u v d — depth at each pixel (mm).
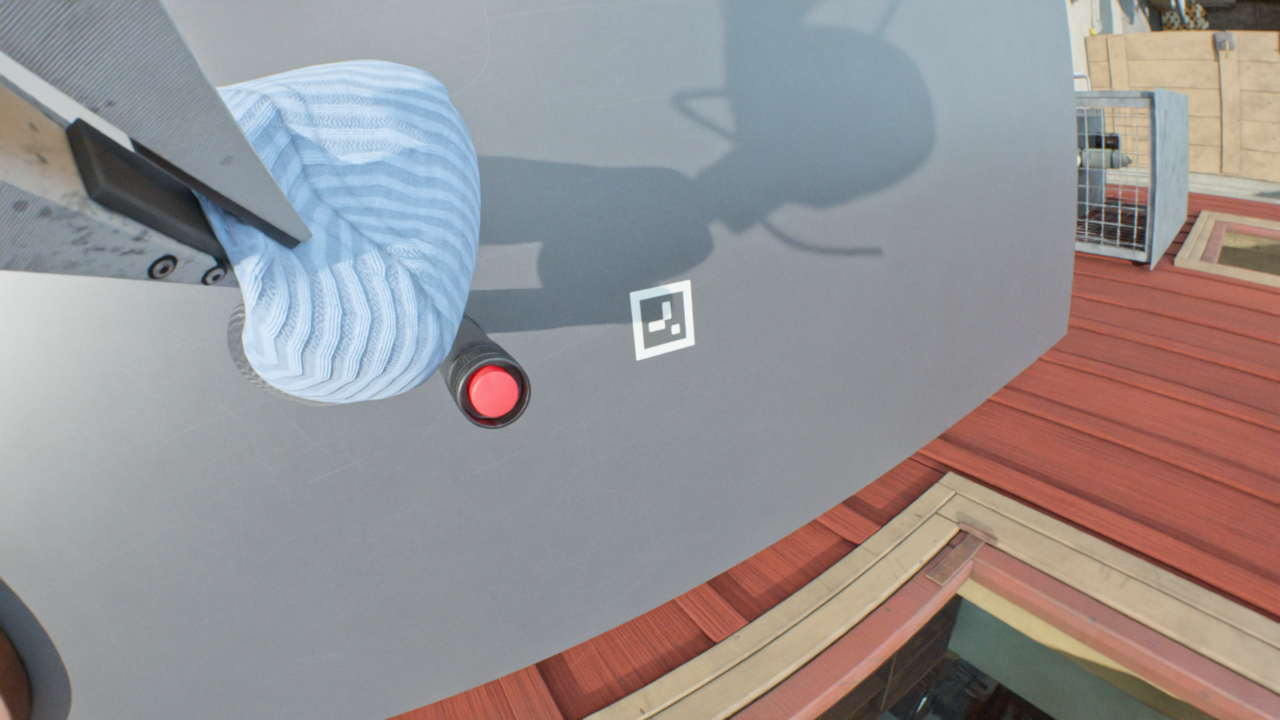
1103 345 763
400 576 286
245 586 243
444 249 84
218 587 235
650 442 345
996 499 521
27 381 167
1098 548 401
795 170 348
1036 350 643
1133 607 324
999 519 494
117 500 201
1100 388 654
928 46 391
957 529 506
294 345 63
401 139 82
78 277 174
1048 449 576
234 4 180
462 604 310
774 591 506
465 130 98
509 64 248
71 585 190
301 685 269
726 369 360
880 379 450
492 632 325
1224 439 446
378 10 212
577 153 277
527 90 256
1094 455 532
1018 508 496
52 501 181
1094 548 403
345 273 67
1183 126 1106
